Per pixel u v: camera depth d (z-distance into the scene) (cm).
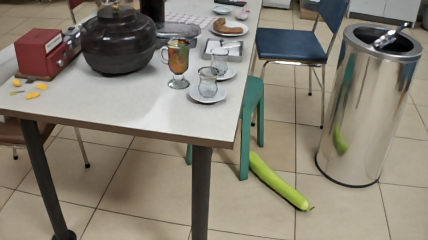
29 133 121.7
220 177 196.6
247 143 185.8
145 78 126.0
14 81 118.9
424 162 211.7
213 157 209.5
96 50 116.4
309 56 210.0
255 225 171.2
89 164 196.9
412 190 191.9
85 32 117.4
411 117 252.2
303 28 379.5
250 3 197.9
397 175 201.8
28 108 108.5
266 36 229.2
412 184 195.8
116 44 115.0
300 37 231.3
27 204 172.1
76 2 222.0
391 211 179.3
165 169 199.6
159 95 117.5
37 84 117.8
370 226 171.4
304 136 228.8
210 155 115.6
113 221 168.5
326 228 170.4
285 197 183.3
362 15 415.2
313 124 239.7
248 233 167.2
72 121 105.6
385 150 183.0
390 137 178.7
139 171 197.2
